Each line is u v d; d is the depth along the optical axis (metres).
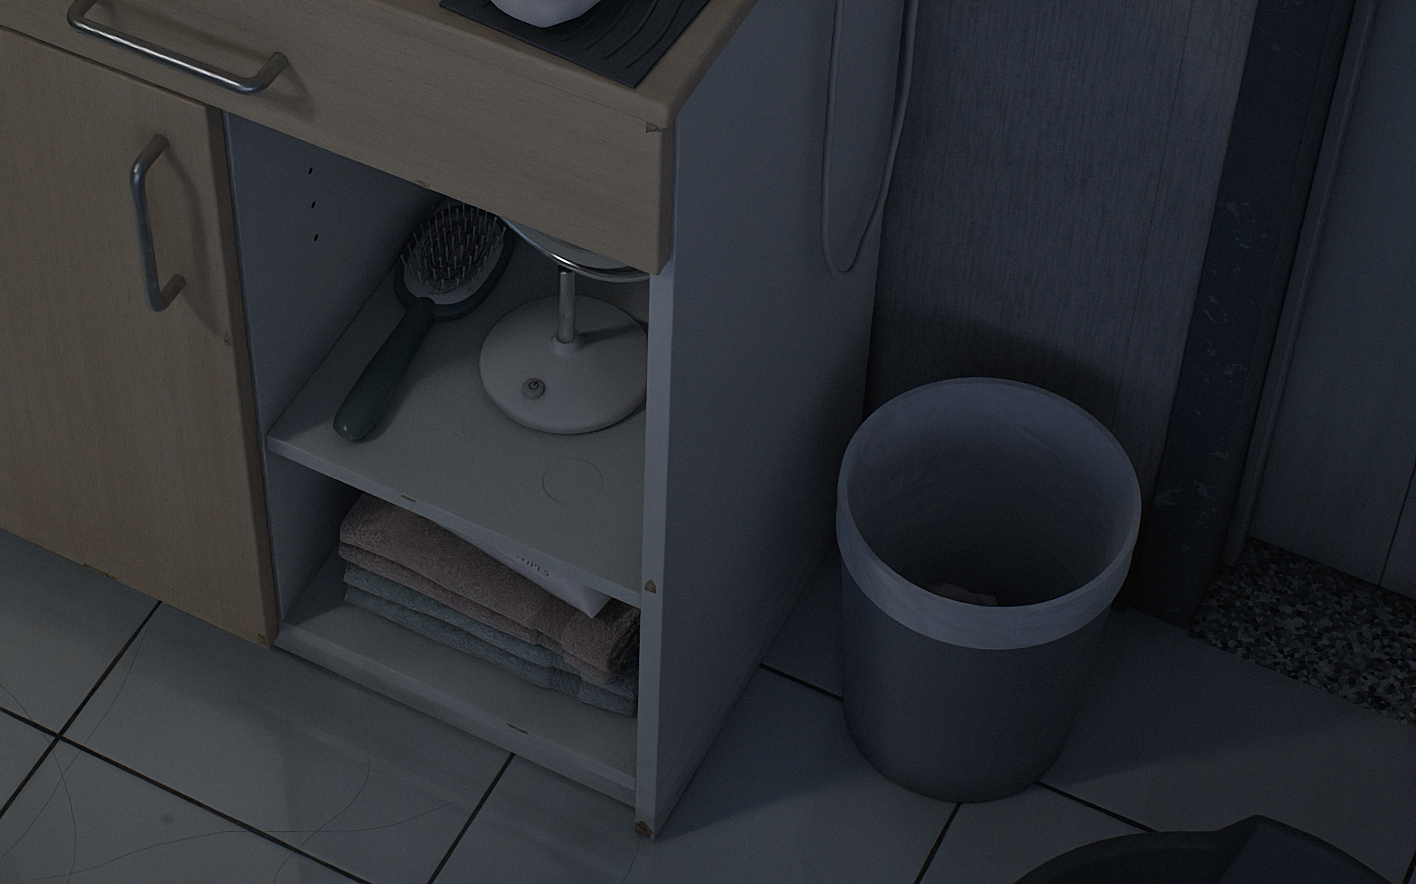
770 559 2.313
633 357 2.223
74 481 2.346
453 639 2.327
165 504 2.301
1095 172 2.145
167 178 2.029
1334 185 2.165
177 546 2.332
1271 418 2.312
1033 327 2.278
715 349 1.994
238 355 2.131
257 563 2.290
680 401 1.965
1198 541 2.330
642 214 1.812
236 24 1.888
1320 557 2.419
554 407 2.197
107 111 2.014
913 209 2.261
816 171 2.058
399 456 2.195
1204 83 2.043
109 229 2.101
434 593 2.301
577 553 2.133
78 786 2.360
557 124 1.798
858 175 2.155
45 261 2.167
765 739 2.359
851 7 1.998
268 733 2.383
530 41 1.768
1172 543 2.346
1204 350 2.195
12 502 2.416
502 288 2.294
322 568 2.396
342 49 1.852
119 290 2.144
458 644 2.327
